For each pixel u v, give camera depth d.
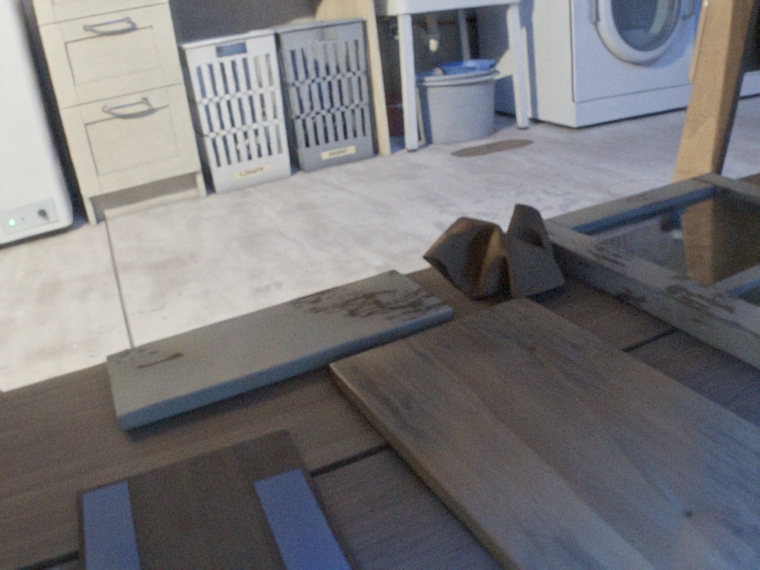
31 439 0.562
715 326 0.560
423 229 1.670
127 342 1.286
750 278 0.620
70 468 0.518
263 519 0.440
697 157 1.055
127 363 0.637
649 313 0.637
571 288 0.712
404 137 2.708
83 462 0.524
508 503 0.408
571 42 2.347
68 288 1.602
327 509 0.443
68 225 2.146
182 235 1.869
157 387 0.589
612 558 0.354
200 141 2.266
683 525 0.367
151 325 1.345
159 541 0.428
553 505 0.400
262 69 2.139
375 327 0.647
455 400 0.519
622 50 2.384
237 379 0.590
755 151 2.030
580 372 0.531
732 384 0.514
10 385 1.176
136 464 0.516
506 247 0.673
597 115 2.506
